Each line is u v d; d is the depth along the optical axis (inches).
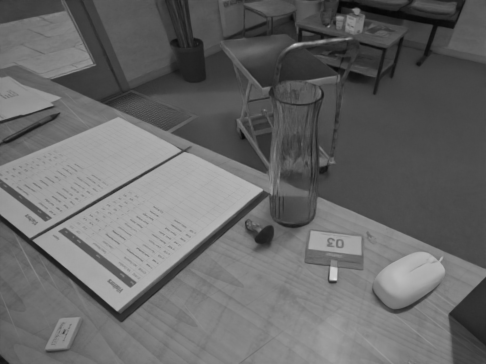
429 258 16.41
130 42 101.45
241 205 19.69
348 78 121.04
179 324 14.84
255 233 18.80
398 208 73.49
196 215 18.97
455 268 17.66
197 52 105.39
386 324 15.25
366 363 13.97
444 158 87.86
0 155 22.69
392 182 79.81
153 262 16.58
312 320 15.25
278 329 14.87
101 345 14.05
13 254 17.12
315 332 14.85
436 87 118.70
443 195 77.26
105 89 100.95
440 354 14.37
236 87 112.01
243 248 18.01
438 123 100.76
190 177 21.30
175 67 118.72
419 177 81.65
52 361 13.54
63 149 22.91
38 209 18.88
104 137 24.17
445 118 103.11
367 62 115.99
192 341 14.32
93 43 92.84
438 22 125.25
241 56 66.20
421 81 121.83
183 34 102.24
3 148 23.25
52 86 29.89
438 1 124.34
